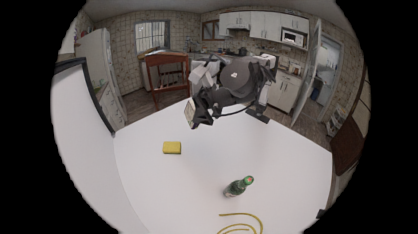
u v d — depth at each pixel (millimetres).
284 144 466
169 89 1585
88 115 211
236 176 347
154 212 164
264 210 181
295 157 372
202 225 151
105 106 687
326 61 1645
